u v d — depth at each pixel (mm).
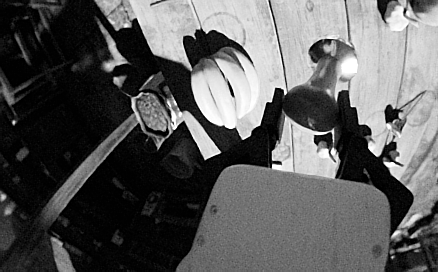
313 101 92
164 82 934
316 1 223
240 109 341
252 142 107
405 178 1218
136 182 2795
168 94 936
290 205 68
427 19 126
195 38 330
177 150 1518
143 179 2610
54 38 1135
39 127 1401
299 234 58
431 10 108
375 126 327
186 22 311
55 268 1404
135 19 1025
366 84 280
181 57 366
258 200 76
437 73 185
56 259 1482
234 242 66
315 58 131
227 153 121
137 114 972
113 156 2438
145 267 1898
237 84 300
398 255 2347
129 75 1243
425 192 1211
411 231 1758
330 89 99
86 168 714
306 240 55
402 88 248
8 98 841
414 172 1138
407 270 1823
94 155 772
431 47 166
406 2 151
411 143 309
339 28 238
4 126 1204
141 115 1005
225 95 307
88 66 1412
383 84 264
